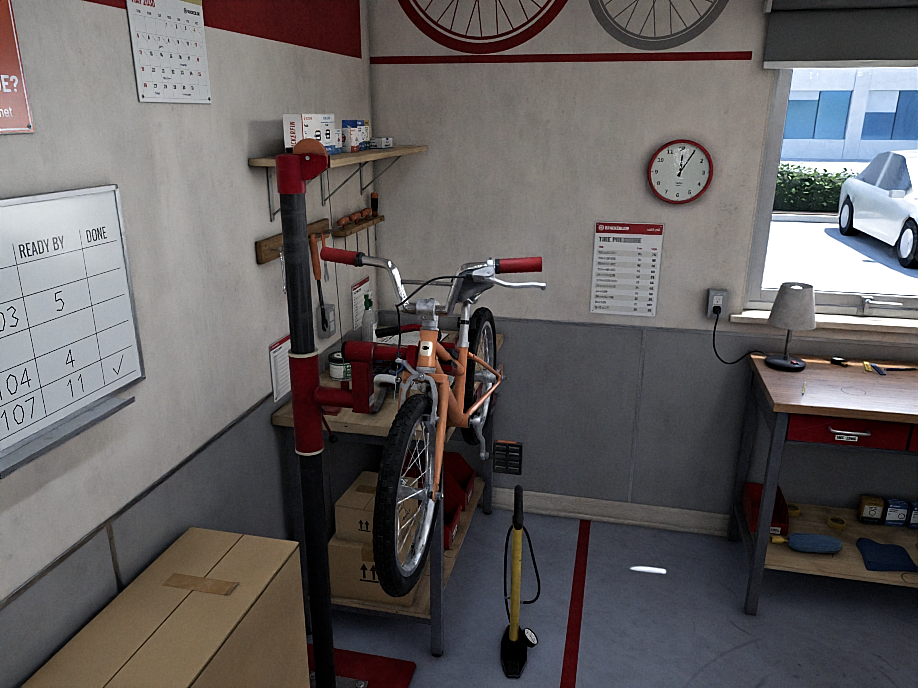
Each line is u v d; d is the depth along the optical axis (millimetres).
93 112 1473
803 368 2777
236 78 1996
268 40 2155
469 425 2031
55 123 1377
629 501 3352
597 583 2945
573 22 2778
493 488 3488
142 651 1453
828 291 2983
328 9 2556
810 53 2615
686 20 2689
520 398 3316
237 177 2040
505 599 2603
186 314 1846
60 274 1399
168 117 1714
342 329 2921
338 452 2976
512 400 3329
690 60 2727
